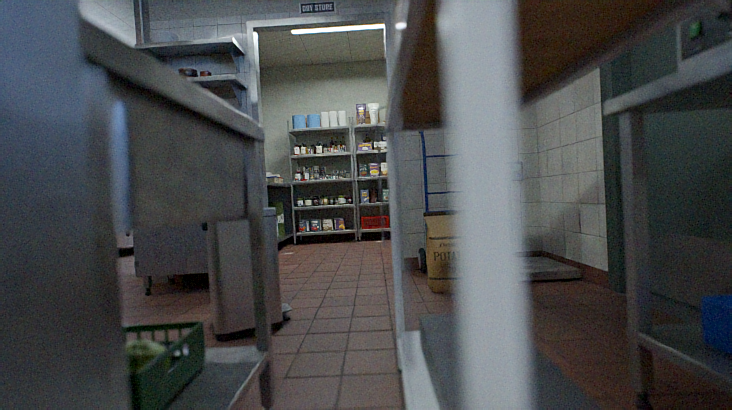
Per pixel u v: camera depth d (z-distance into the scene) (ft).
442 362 2.672
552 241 9.144
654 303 6.039
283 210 18.073
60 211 1.203
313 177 16.751
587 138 7.425
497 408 0.602
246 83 9.768
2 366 0.992
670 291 5.994
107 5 11.744
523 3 1.567
